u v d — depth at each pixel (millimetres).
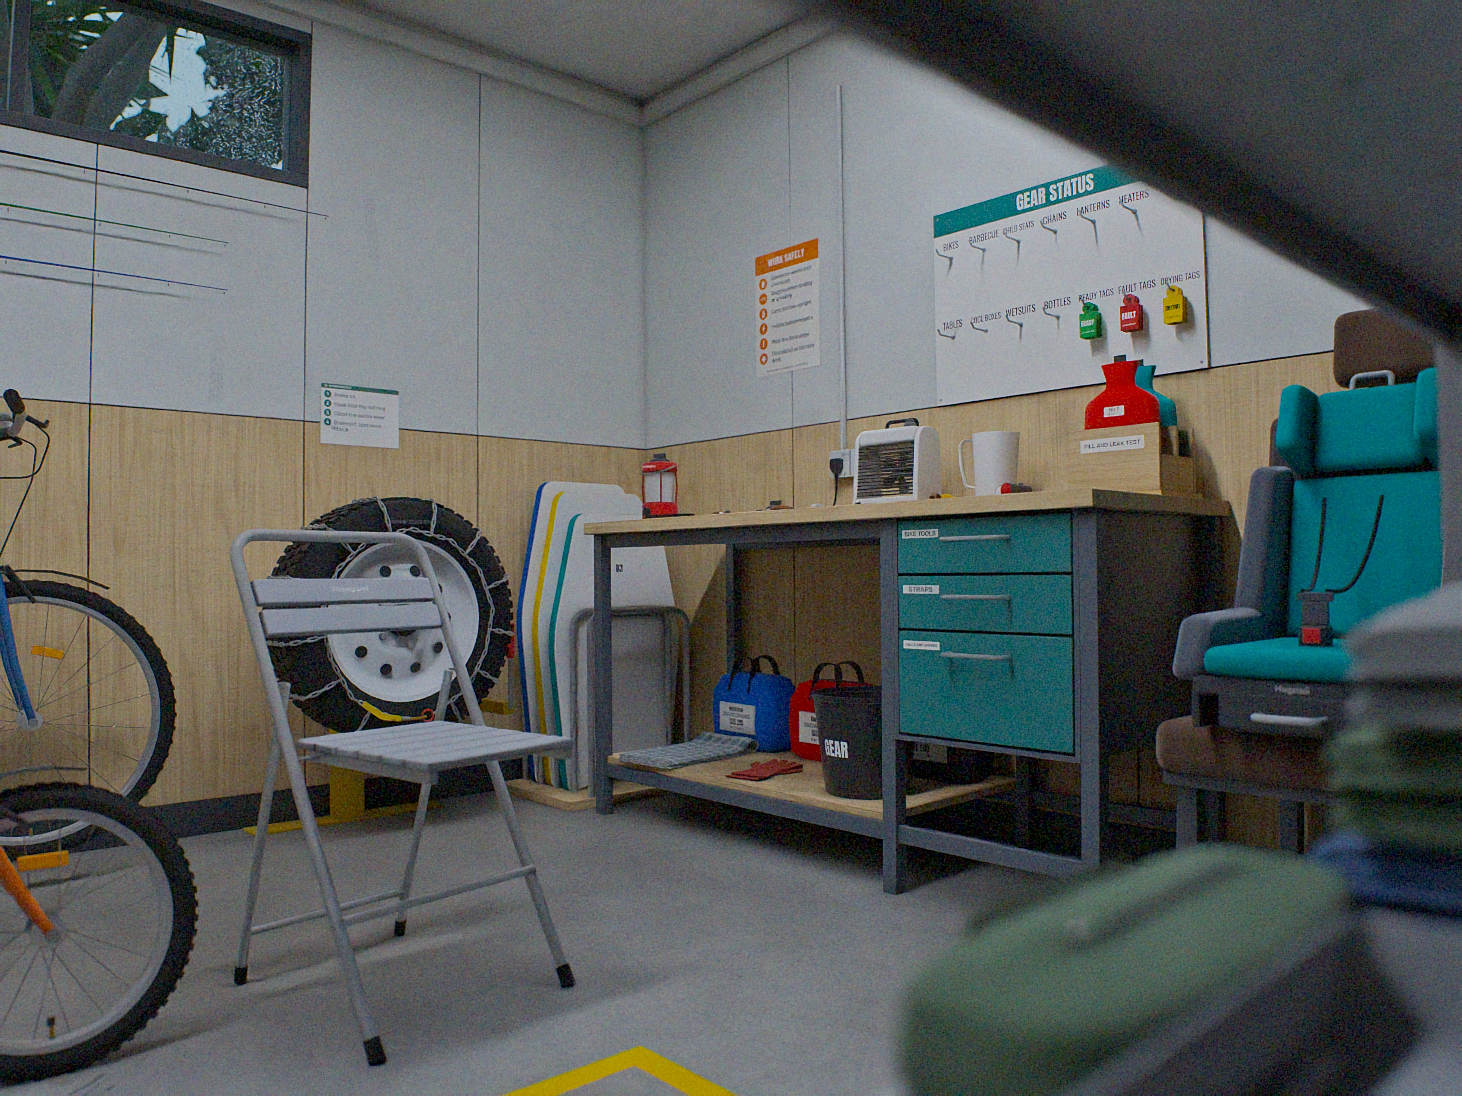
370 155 3424
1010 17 415
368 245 3416
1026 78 429
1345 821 500
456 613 3102
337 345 3341
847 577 3375
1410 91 473
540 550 3686
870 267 3315
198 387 3057
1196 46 436
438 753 1697
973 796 2715
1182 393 2575
